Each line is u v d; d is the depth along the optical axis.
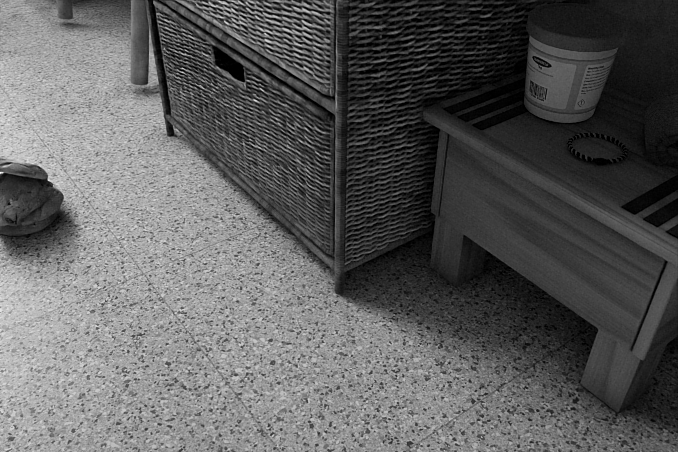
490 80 0.817
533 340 0.787
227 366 0.754
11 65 1.386
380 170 0.780
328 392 0.726
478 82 0.811
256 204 1.001
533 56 0.695
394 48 0.697
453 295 0.847
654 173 0.640
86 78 1.338
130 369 0.750
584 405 0.714
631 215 0.587
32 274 0.875
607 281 0.645
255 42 0.796
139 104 1.251
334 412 0.705
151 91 1.294
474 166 0.740
